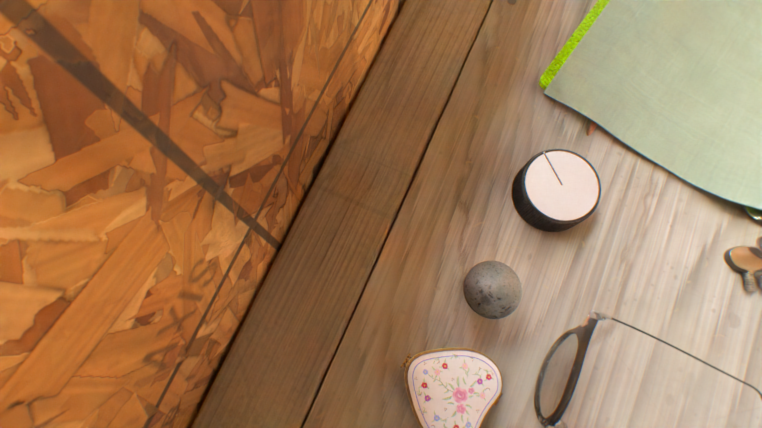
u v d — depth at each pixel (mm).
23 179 96
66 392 141
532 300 281
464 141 310
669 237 290
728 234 290
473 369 245
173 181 151
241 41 156
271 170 233
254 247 256
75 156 107
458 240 292
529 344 275
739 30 323
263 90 187
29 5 82
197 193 170
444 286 284
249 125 188
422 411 241
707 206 295
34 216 103
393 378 271
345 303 284
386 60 328
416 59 328
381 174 305
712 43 320
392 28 336
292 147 248
